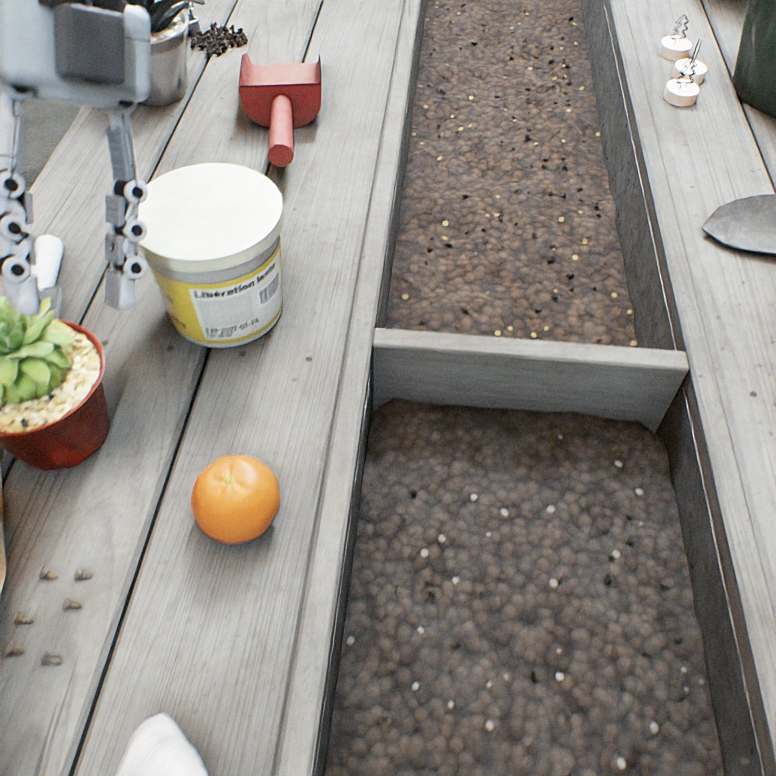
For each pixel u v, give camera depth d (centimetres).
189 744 45.1
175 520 54.6
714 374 62.8
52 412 51.2
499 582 59.4
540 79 115.0
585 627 56.4
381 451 66.5
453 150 102.0
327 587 50.3
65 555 52.8
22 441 52.0
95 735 45.3
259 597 51.0
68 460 56.0
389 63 97.2
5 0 37.4
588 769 50.3
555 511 62.8
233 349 65.3
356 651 55.6
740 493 55.5
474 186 96.3
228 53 98.2
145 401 61.5
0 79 39.4
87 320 67.2
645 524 62.8
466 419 68.5
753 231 75.7
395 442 67.5
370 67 96.4
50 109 250.9
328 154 84.1
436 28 123.3
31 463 55.6
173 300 61.2
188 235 57.3
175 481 56.7
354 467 56.7
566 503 63.5
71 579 51.6
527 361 64.4
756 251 73.4
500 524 62.3
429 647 55.6
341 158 83.6
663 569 60.4
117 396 61.8
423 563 60.3
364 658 55.1
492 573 60.2
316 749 44.9
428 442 67.2
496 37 124.0
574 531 62.2
